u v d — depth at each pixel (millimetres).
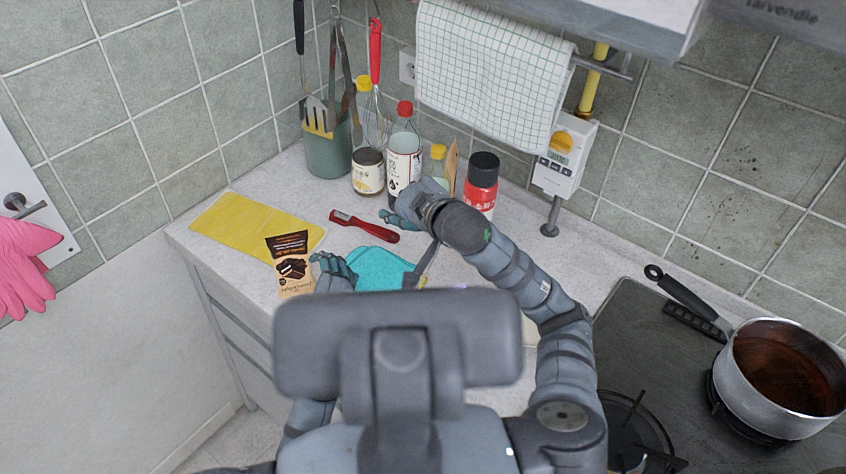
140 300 1300
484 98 824
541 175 1092
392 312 387
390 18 1271
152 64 1047
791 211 935
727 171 967
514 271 746
